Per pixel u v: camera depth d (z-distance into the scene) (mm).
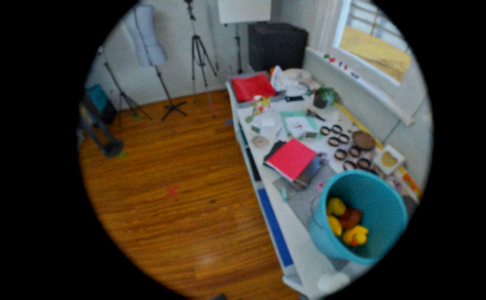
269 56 1300
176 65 2174
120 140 1831
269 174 742
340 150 821
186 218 1278
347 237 506
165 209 1322
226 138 1905
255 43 1343
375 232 470
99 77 1864
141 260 1014
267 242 1161
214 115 2203
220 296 855
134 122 2121
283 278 955
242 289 939
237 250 1121
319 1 1017
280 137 903
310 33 1260
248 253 1108
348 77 960
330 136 907
